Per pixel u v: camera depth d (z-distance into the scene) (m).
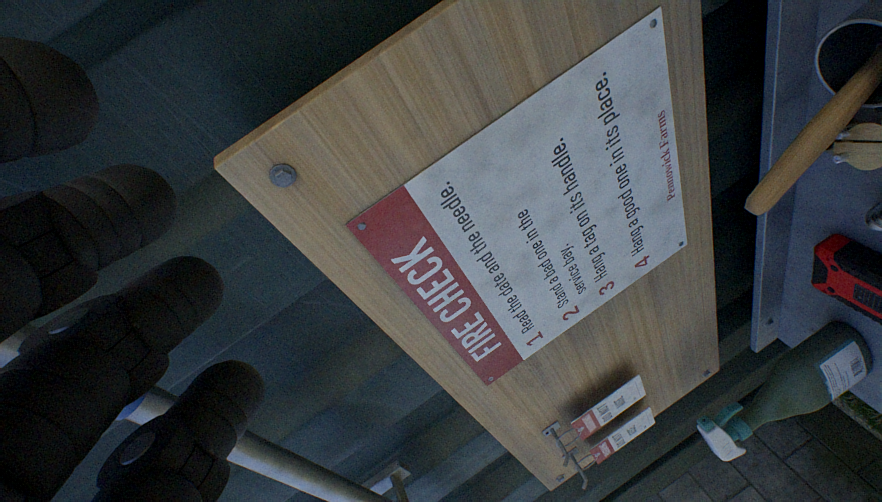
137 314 0.109
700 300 0.658
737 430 0.680
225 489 0.561
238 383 0.125
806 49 0.462
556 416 0.675
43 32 0.271
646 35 0.368
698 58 0.405
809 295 0.716
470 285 0.444
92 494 0.538
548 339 0.551
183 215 0.386
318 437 0.578
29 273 0.079
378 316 0.420
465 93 0.334
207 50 0.345
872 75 0.344
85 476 0.519
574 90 0.369
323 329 0.542
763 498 2.527
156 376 0.110
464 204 0.387
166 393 0.342
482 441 0.752
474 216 0.399
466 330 0.479
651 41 0.373
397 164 0.343
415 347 0.464
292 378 0.565
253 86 0.371
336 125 0.308
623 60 0.372
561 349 0.579
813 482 2.480
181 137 0.370
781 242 0.669
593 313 0.563
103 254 0.094
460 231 0.402
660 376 0.746
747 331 0.952
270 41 0.359
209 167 0.391
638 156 0.440
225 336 0.439
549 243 0.457
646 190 0.473
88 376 0.093
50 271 0.084
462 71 0.323
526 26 0.324
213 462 0.115
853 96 0.348
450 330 0.469
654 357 0.699
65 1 0.268
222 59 0.353
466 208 0.390
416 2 0.387
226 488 0.561
